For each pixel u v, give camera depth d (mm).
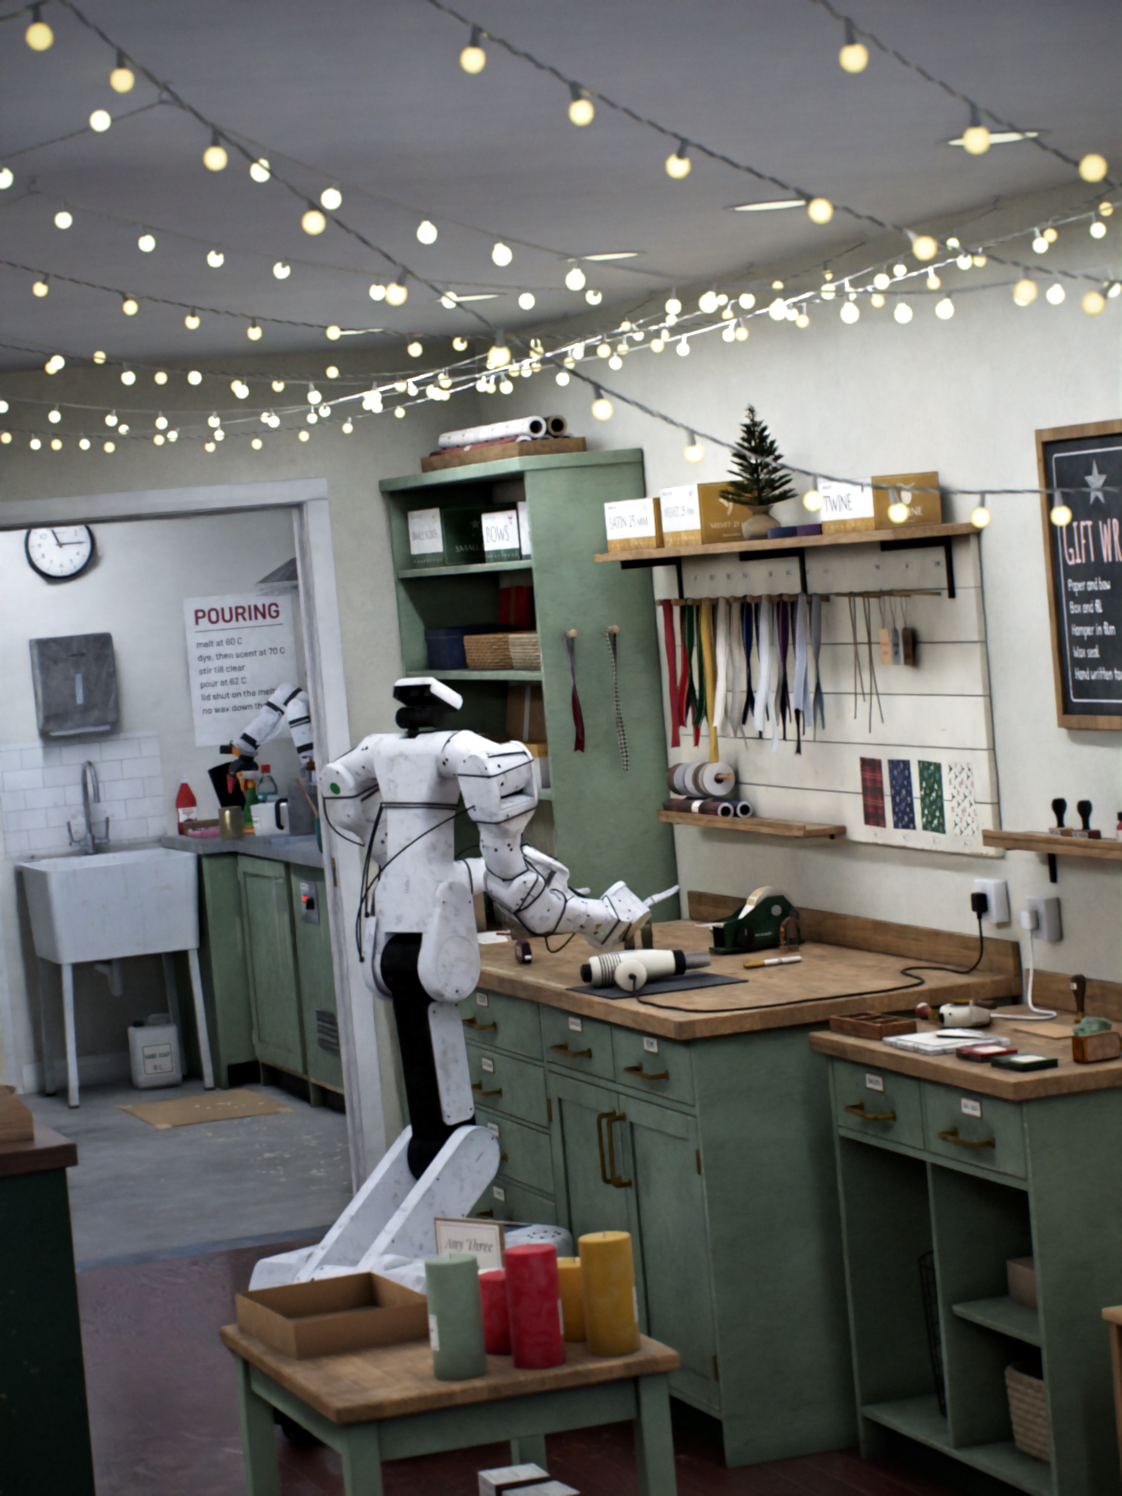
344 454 10248
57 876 13151
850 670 8088
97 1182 11529
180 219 6180
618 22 4304
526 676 9277
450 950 7874
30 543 13688
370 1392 4657
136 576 13848
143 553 13854
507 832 7810
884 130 5734
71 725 13679
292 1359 4893
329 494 10237
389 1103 10335
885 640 7740
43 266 6842
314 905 12438
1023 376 7217
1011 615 7368
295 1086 13113
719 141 5685
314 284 7813
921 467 7694
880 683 7945
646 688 9229
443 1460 7582
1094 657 7027
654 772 9241
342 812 8112
